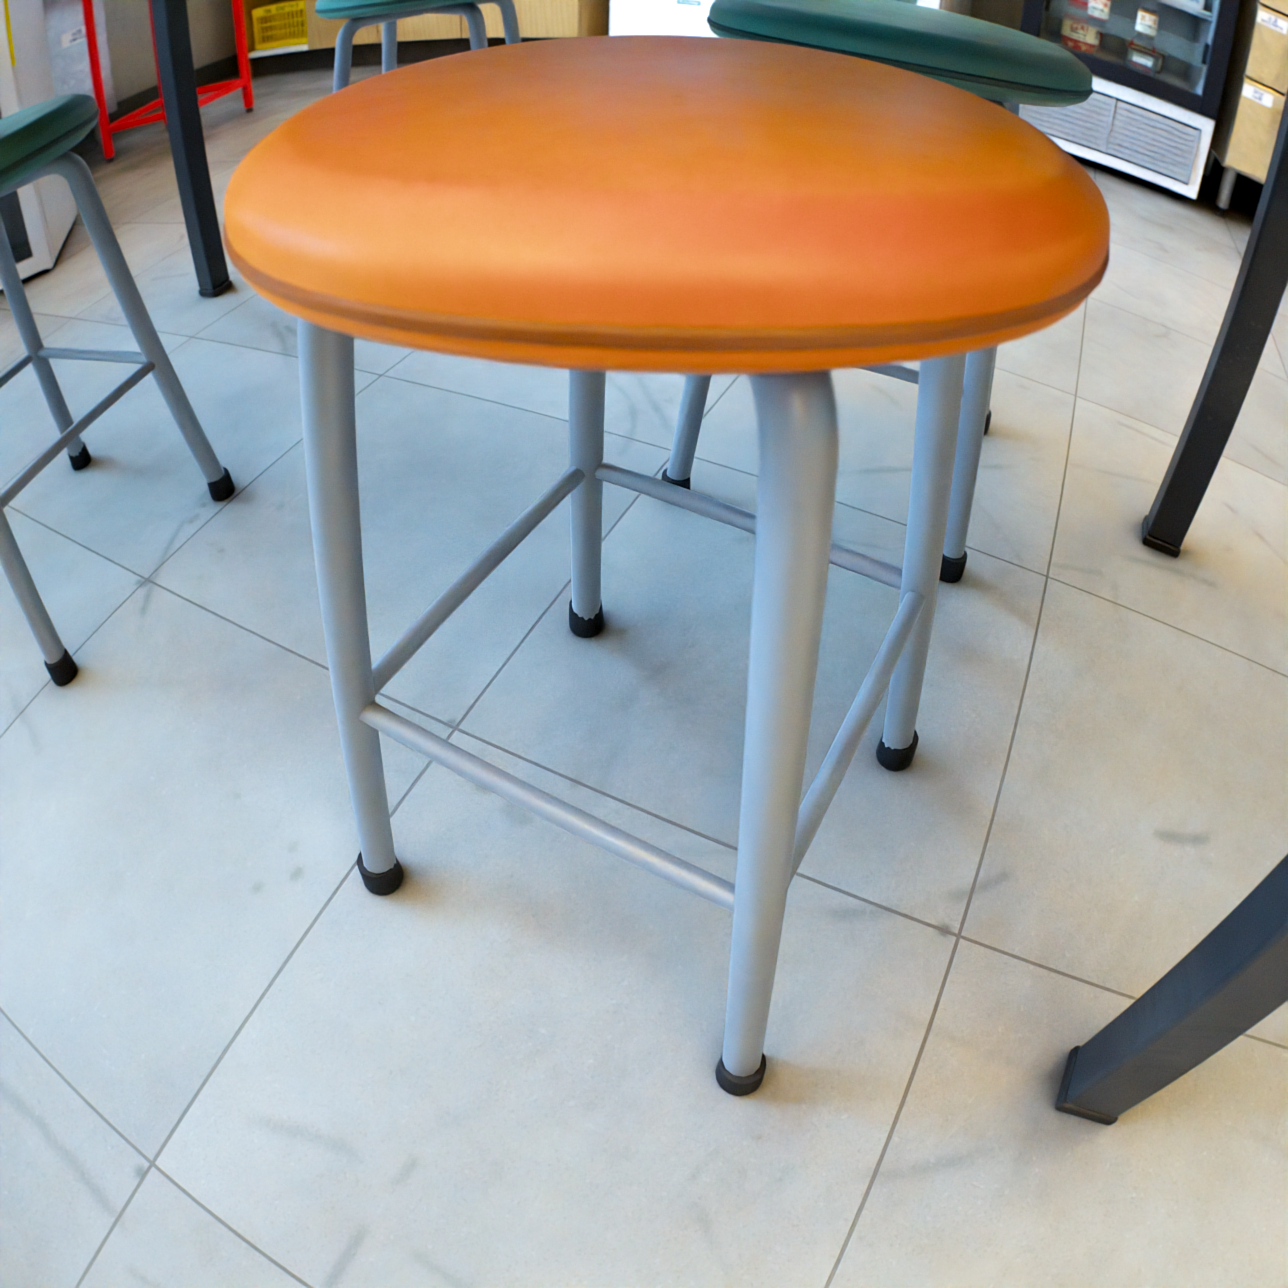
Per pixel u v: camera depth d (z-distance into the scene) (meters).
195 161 1.045
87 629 0.734
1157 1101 0.485
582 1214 0.449
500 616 0.756
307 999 0.526
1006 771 0.665
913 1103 0.497
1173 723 0.700
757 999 0.425
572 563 0.678
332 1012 0.522
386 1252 0.422
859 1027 0.531
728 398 0.993
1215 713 0.709
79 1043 0.479
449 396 0.987
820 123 0.242
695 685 0.713
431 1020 0.525
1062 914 0.583
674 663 0.727
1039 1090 0.498
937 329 0.195
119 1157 0.432
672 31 2.213
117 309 1.229
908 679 0.583
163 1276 0.385
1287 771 0.667
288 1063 0.495
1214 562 0.851
